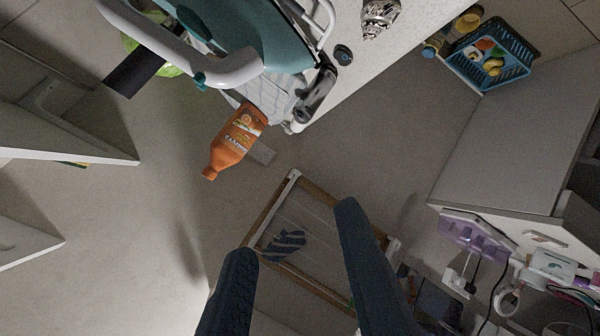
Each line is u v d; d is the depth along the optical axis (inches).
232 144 23.63
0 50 19.79
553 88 36.72
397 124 42.05
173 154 31.08
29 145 15.78
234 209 32.82
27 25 19.83
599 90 31.56
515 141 35.95
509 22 38.75
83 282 27.80
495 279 45.64
